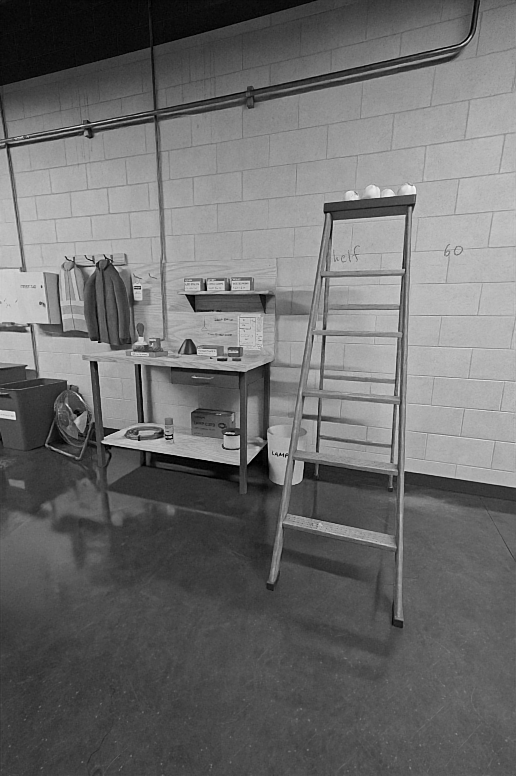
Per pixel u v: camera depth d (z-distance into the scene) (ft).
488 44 6.369
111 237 9.711
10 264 11.117
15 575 5.258
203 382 7.439
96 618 4.529
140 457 9.598
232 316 8.897
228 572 5.345
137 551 5.794
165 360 7.536
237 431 8.480
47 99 9.544
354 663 3.993
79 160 9.579
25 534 6.220
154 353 7.944
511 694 3.725
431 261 7.272
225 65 7.886
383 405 8.141
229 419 8.883
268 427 9.003
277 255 8.293
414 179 7.102
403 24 6.711
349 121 7.290
